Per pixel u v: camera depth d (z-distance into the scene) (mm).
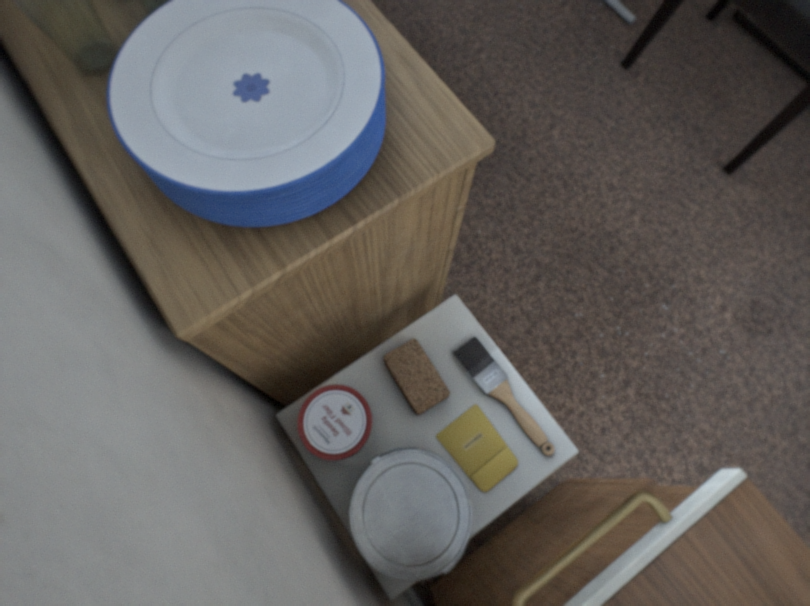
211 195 465
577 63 1673
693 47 1701
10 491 193
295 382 927
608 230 1481
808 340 1384
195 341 552
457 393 856
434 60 1670
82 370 315
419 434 834
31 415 236
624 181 1534
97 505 240
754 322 1398
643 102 1627
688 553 550
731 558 549
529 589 553
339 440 745
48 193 481
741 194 1525
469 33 1708
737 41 1711
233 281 518
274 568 419
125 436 313
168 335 574
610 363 1357
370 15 632
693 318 1399
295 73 520
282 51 530
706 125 1602
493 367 856
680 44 1704
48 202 464
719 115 1615
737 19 1719
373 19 630
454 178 613
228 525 382
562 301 1410
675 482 1263
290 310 640
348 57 512
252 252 529
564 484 1135
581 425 1304
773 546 553
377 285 763
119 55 505
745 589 540
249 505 462
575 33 1714
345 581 637
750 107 1626
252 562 381
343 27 523
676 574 543
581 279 1432
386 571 631
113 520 245
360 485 662
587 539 569
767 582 542
